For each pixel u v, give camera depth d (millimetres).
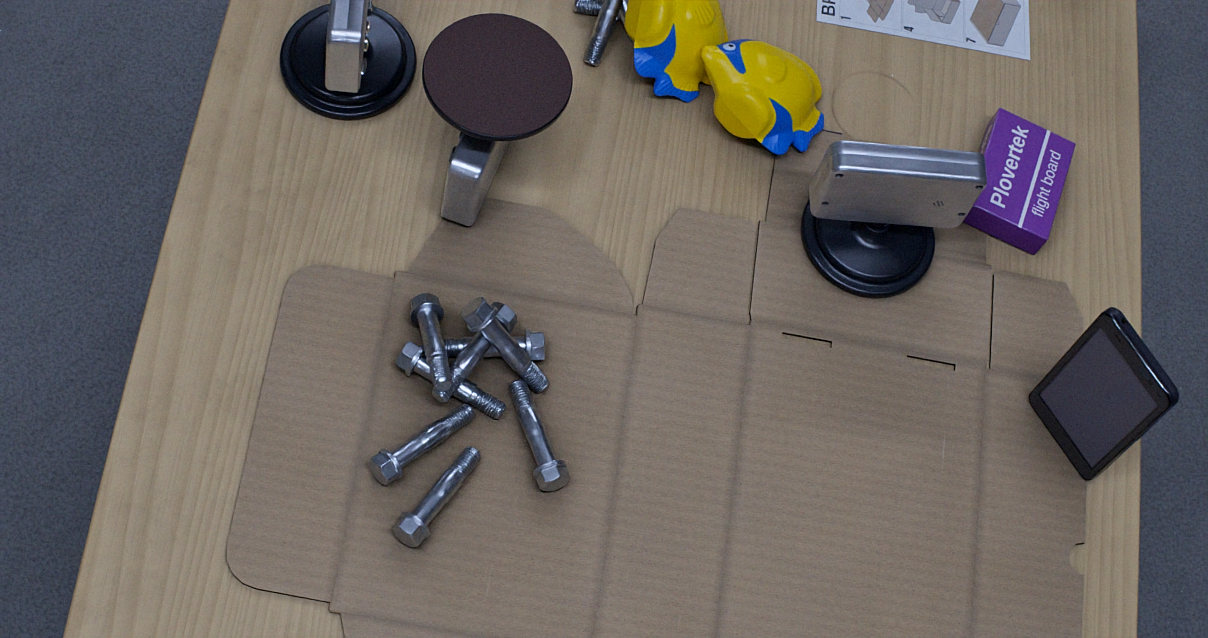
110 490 1081
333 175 1192
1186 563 1992
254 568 1071
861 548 1128
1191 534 2008
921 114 1275
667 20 1205
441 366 1103
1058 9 1333
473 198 1148
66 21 2091
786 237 1214
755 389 1164
